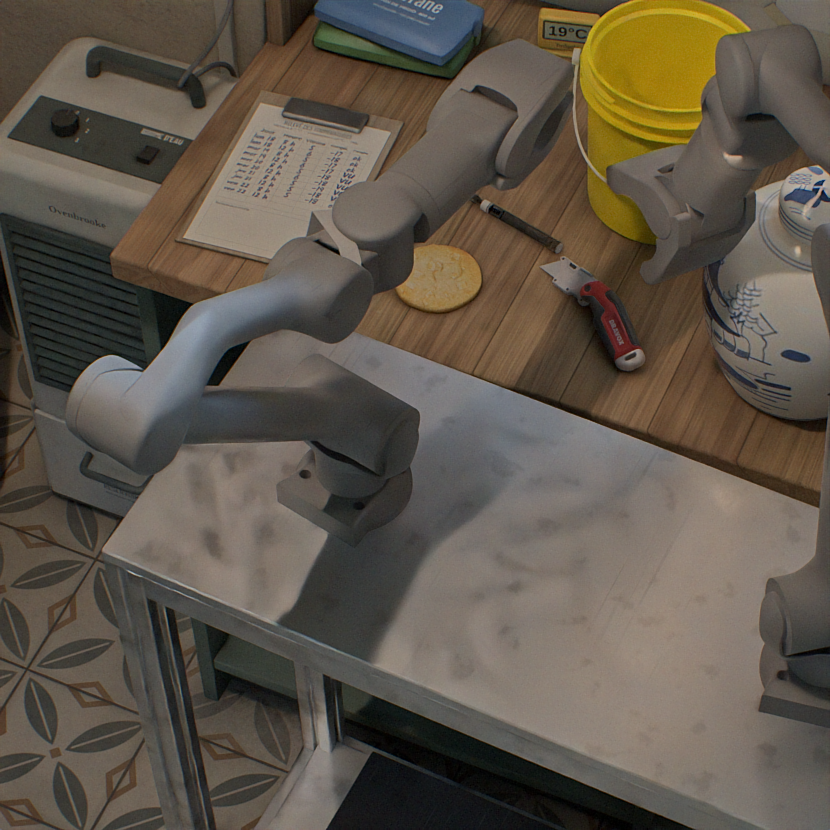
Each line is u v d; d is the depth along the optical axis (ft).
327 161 7.432
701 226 6.136
